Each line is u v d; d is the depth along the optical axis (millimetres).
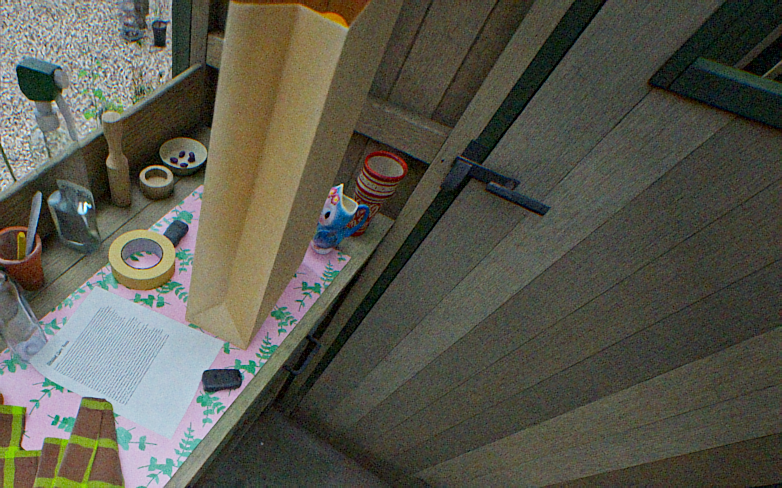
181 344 576
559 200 549
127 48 2655
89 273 631
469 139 562
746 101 399
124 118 644
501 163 560
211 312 556
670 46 406
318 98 280
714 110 417
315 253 663
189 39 709
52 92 431
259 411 1304
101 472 464
